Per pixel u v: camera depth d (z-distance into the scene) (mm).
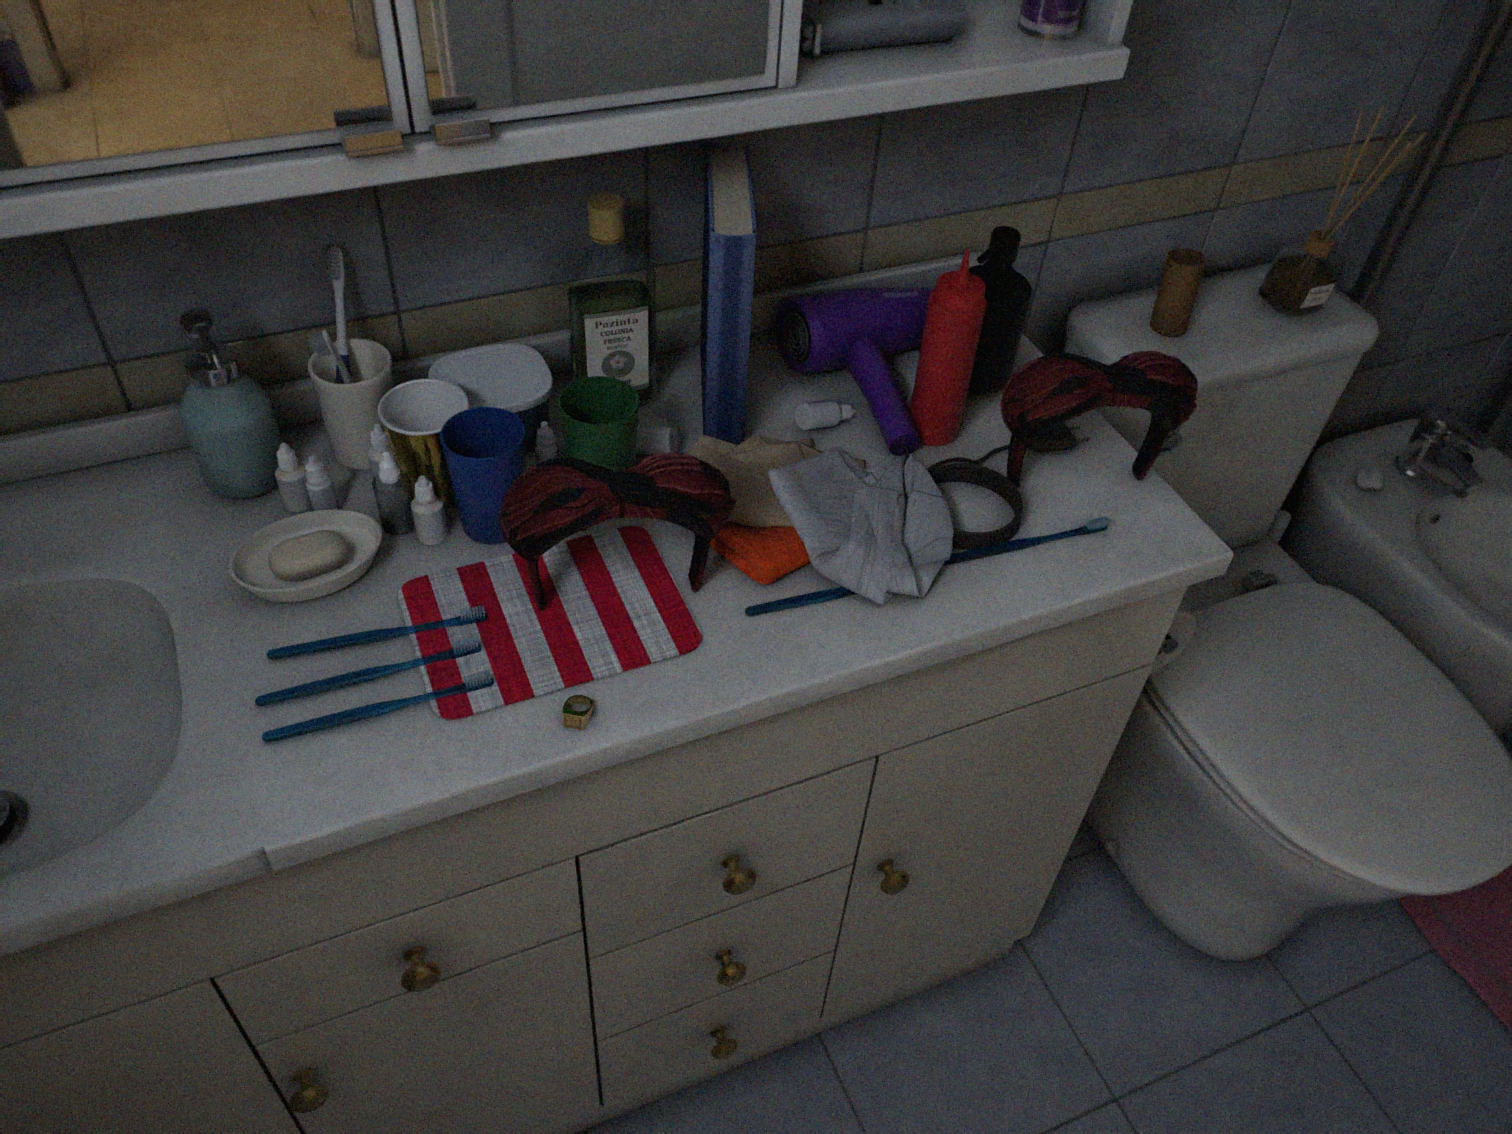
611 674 972
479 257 1136
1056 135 1317
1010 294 1184
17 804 1014
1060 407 1062
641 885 1141
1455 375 2016
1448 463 1847
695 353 1285
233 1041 1040
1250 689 1504
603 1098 1464
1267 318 1494
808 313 1206
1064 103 1291
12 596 1010
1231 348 1444
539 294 1190
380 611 1006
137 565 1025
